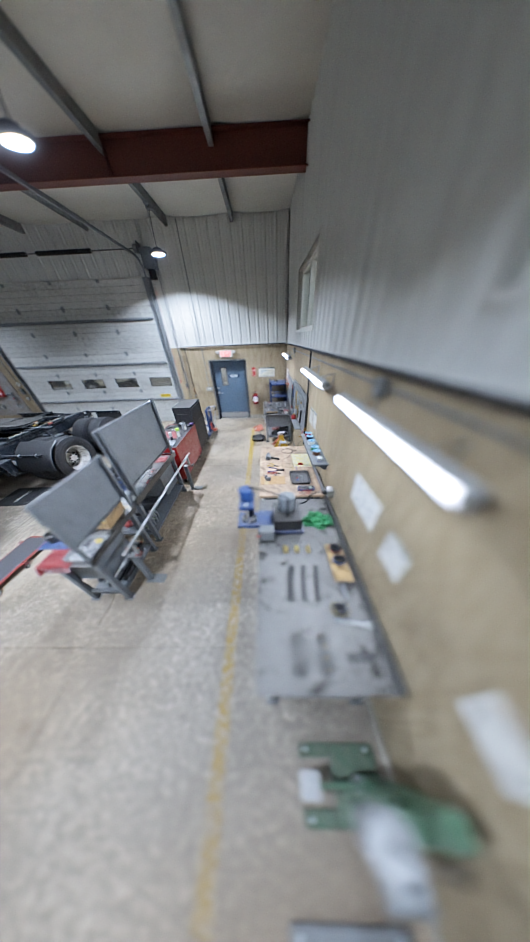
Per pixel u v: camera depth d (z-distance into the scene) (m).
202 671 1.941
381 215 1.286
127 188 3.955
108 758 1.552
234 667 1.957
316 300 2.799
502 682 0.685
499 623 0.686
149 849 1.269
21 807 1.399
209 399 7.556
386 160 1.203
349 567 1.866
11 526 3.597
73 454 4.615
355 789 1.307
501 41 0.633
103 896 1.165
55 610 2.432
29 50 2.035
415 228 1.012
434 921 1.050
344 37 1.638
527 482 0.596
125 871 1.218
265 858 1.235
